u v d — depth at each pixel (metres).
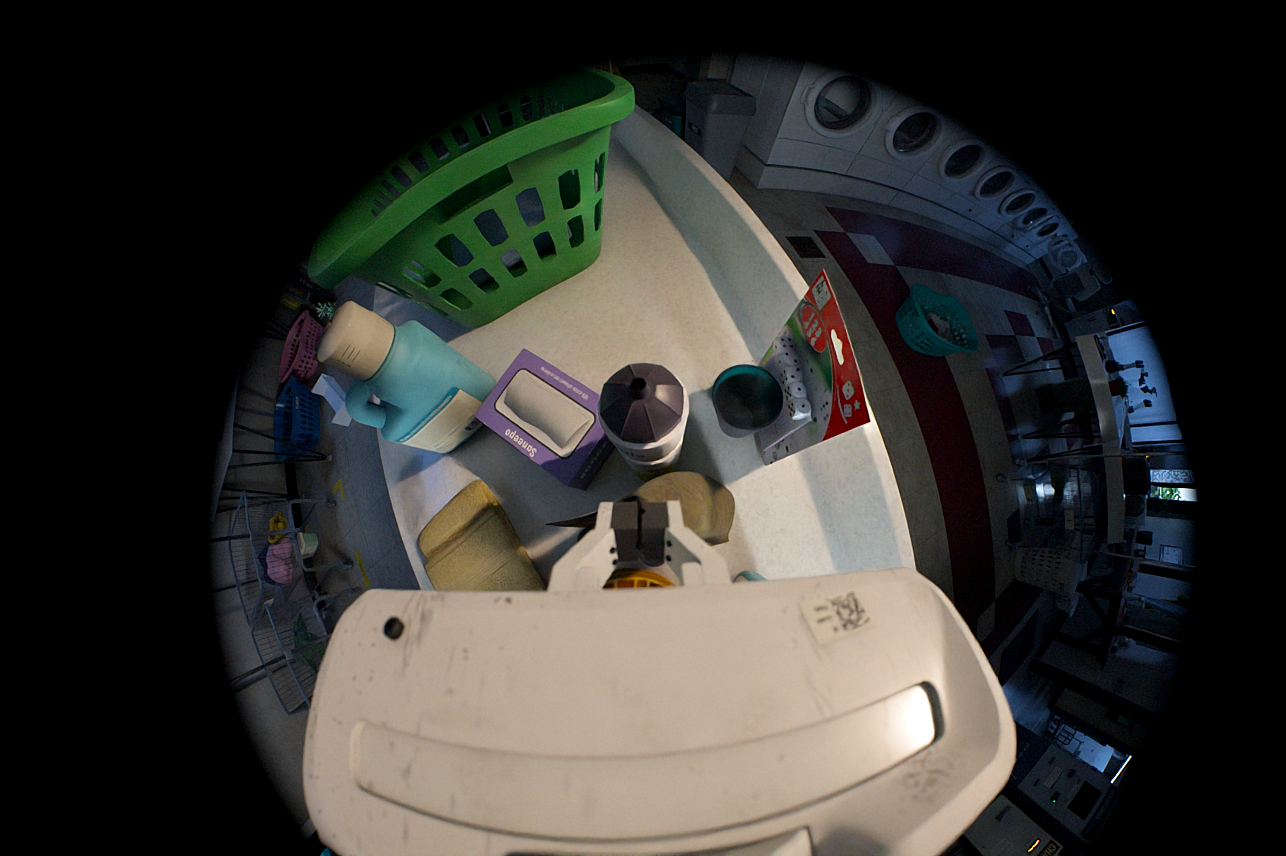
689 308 0.335
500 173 0.193
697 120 0.489
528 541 0.349
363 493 0.931
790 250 1.071
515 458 0.333
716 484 0.282
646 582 0.337
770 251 0.261
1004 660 1.707
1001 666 1.710
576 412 0.271
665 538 0.098
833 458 0.358
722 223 0.272
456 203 0.199
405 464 0.303
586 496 0.353
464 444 0.318
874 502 0.336
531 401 0.256
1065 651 1.554
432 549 0.297
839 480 0.365
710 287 0.333
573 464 0.281
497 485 0.334
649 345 0.337
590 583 0.073
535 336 0.312
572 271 0.291
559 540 0.355
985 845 0.668
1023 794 0.756
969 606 1.506
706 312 0.339
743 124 0.494
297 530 0.553
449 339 0.287
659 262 0.317
